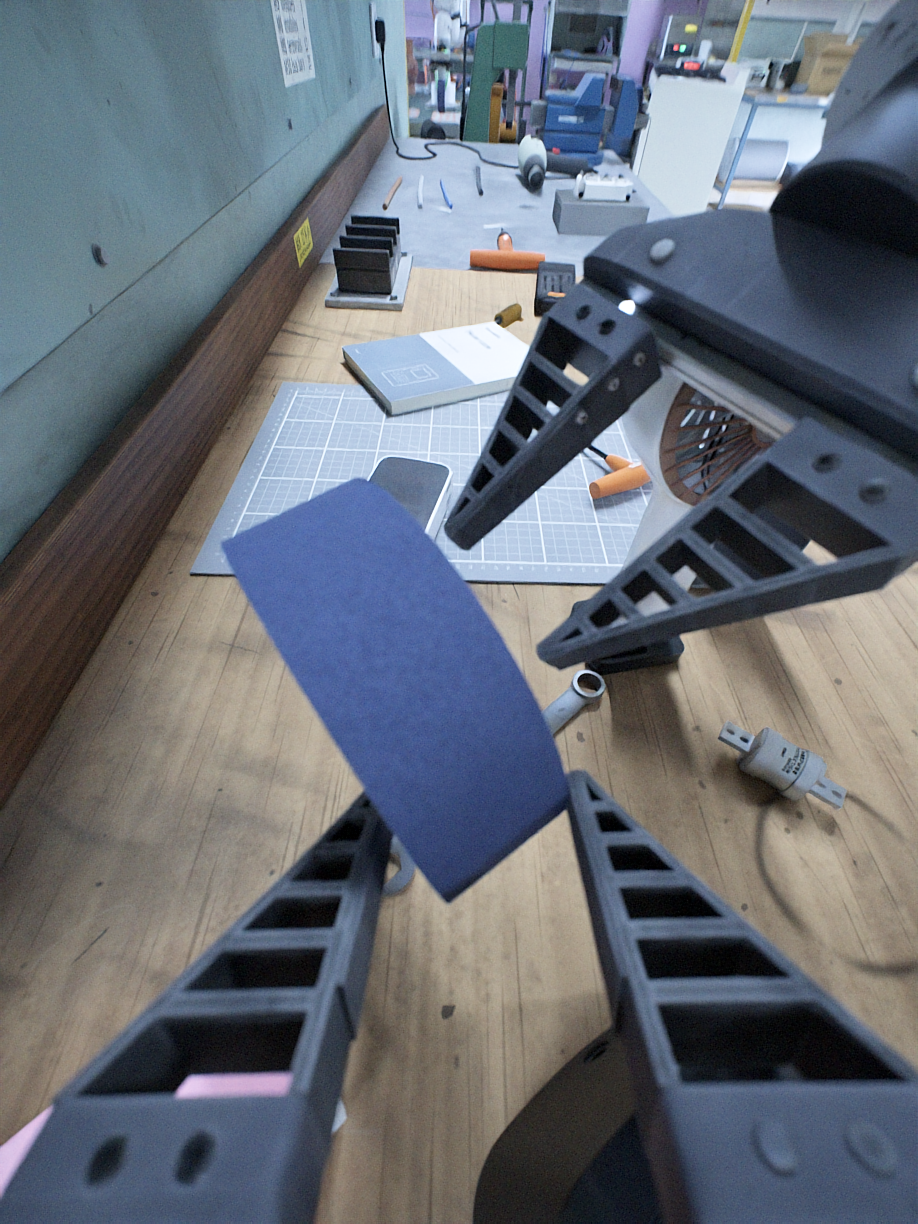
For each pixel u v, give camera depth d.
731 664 0.336
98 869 0.241
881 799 0.282
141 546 0.363
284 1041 0.079
